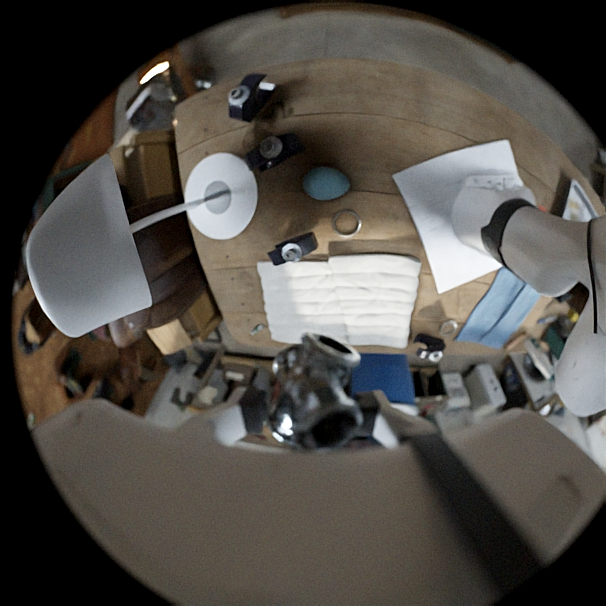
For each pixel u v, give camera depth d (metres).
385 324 0.469
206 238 0.346
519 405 1.690
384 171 0.250
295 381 0.077
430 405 1.610
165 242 0.339
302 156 0.239
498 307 0.413
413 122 0.174
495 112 0.098
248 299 0.467
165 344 0.505
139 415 1.420
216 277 0.421
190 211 0.283
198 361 2.284
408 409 1.060
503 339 0.487
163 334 0.484
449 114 0.143
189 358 2.267
